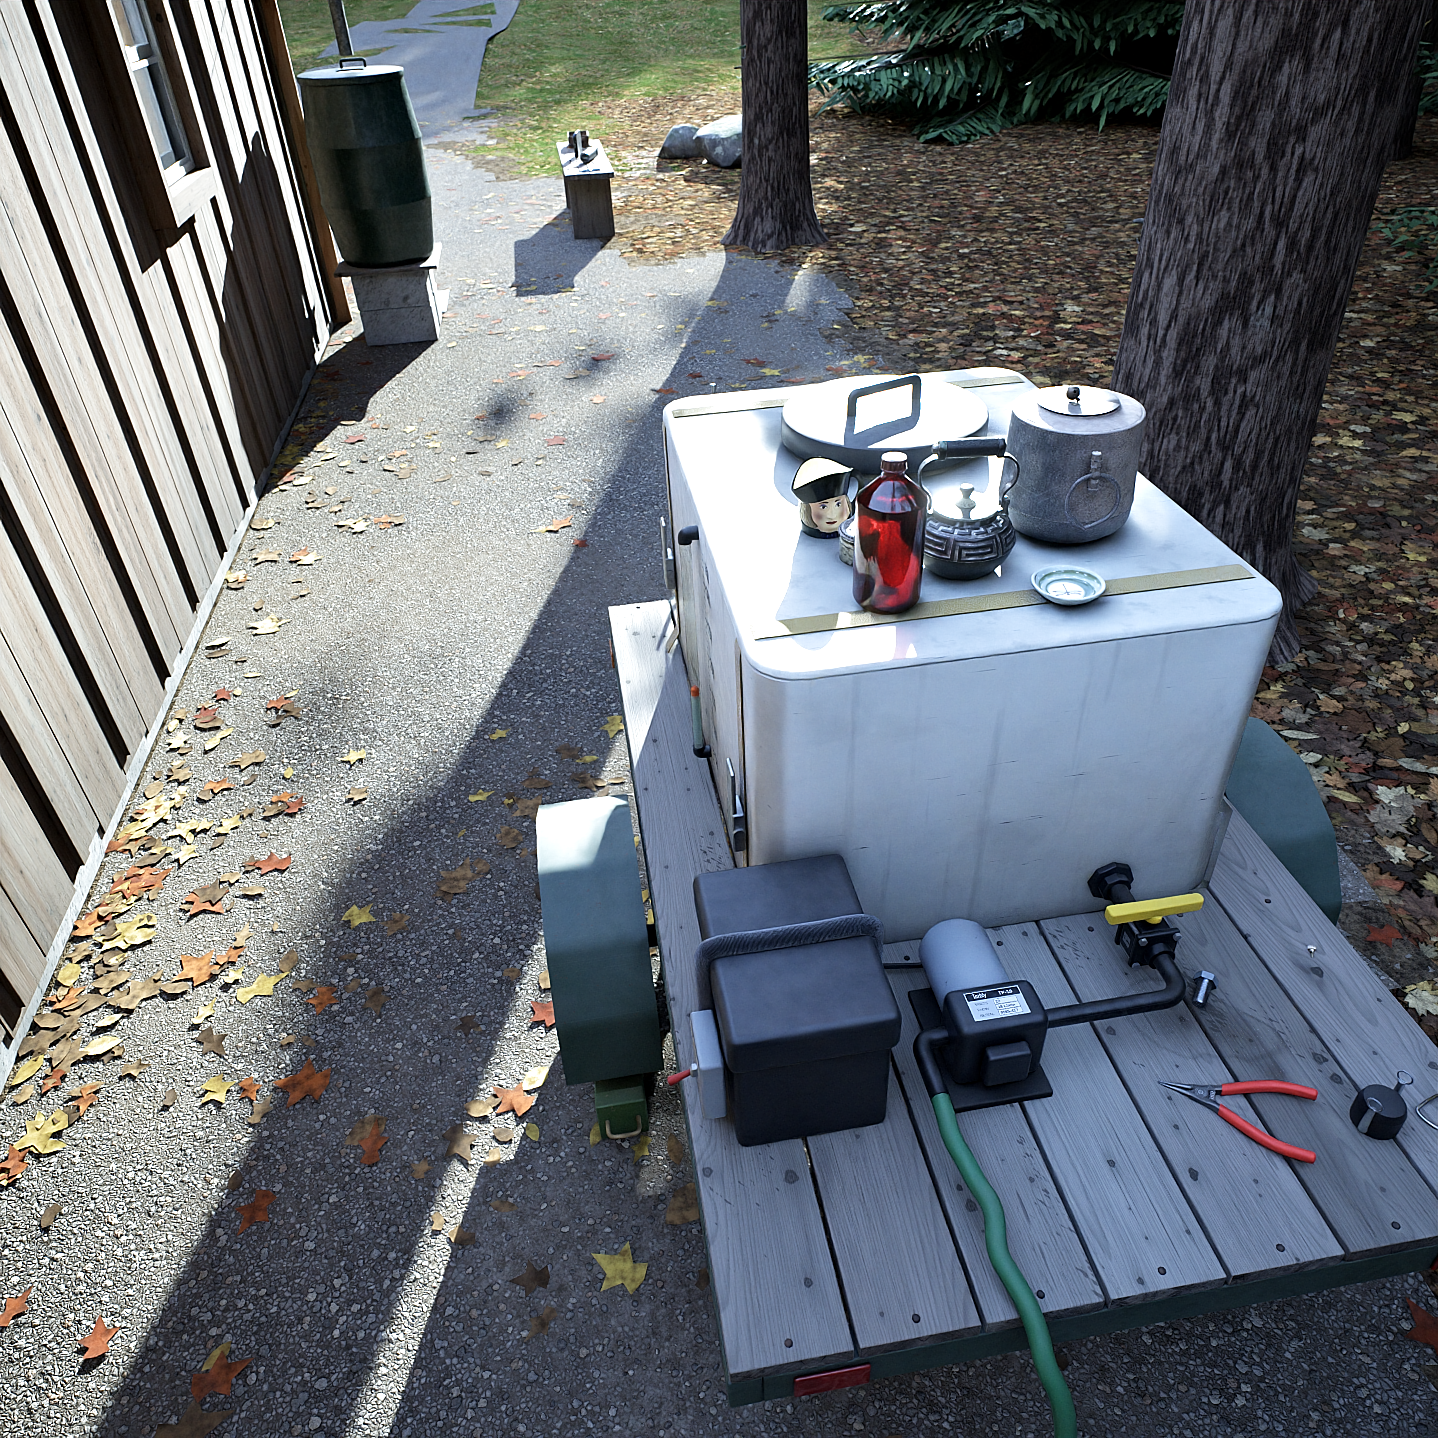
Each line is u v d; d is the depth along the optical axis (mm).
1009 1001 1402
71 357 2812
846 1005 1287
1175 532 1590
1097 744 1484
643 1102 1920
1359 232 2640
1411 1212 1291
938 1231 1298
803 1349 1197
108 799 2696
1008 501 1472
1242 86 2453
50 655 2502
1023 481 1522
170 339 3554
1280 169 2515
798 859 1493
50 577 2518
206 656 3379
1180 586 1461
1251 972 1591
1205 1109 1413
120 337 3152
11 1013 2162
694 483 1806
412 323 5897
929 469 1774
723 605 1531
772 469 1838
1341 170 2503
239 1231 1852
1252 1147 1368
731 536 1643
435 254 5910
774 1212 1326
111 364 3019
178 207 3564
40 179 2733
